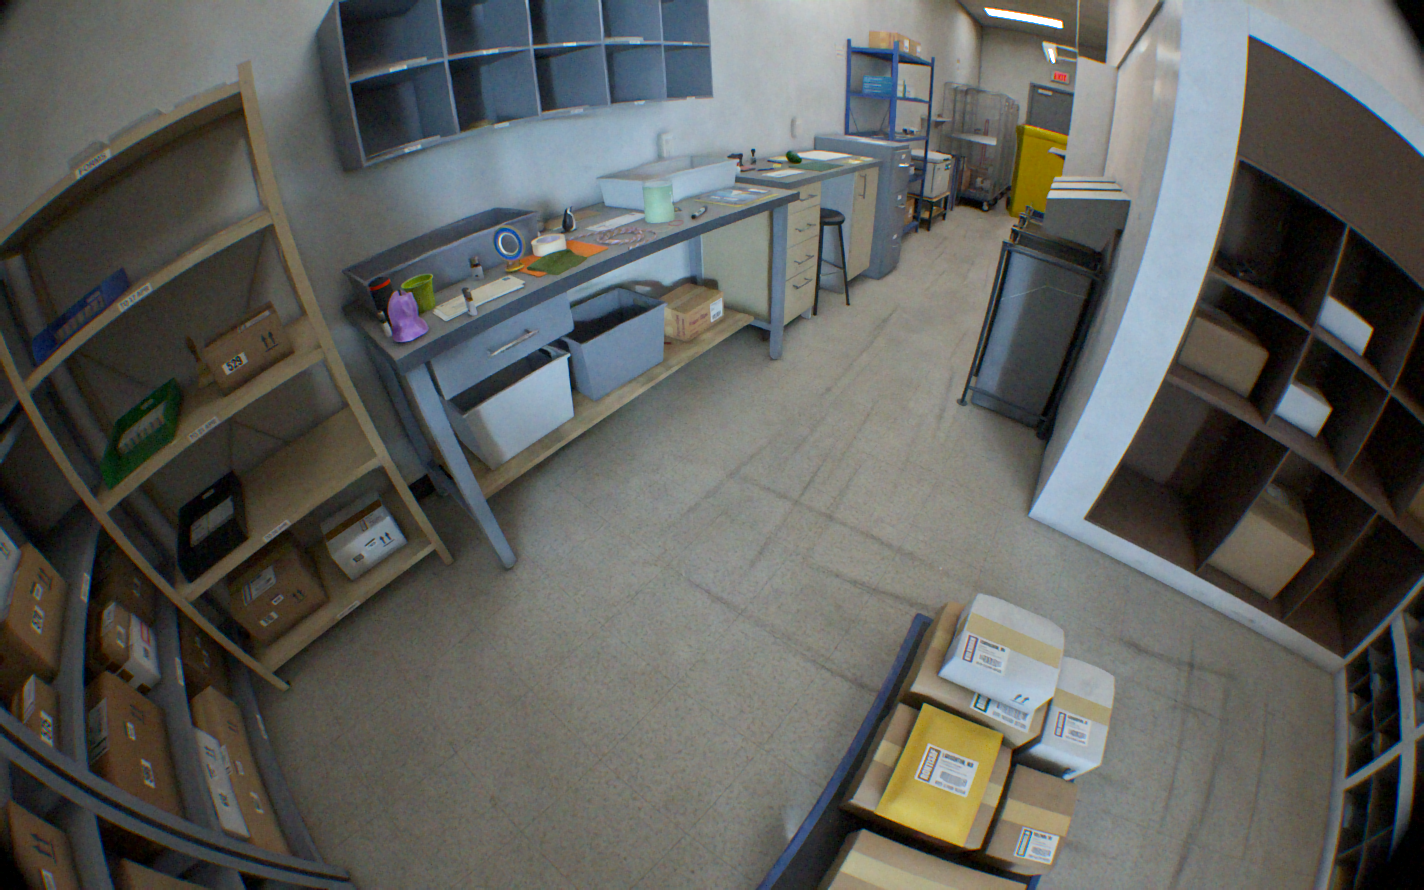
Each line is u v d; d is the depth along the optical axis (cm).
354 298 134.4
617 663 131.2
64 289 47.8
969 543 155.7
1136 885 51.0
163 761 43.7
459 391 119.0
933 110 482.0
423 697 118.9
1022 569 143.8
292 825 69.5
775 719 115.7
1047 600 132.5
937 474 183.7
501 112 141.4
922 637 112.2
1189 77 56.6
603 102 148.4
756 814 95.2
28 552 28.4
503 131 150.3
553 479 193.0
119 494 59.3
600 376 191.7
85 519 57.1
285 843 63.5
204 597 109.3
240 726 85.4
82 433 63.0
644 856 87.2
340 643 130.1
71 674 26.6
